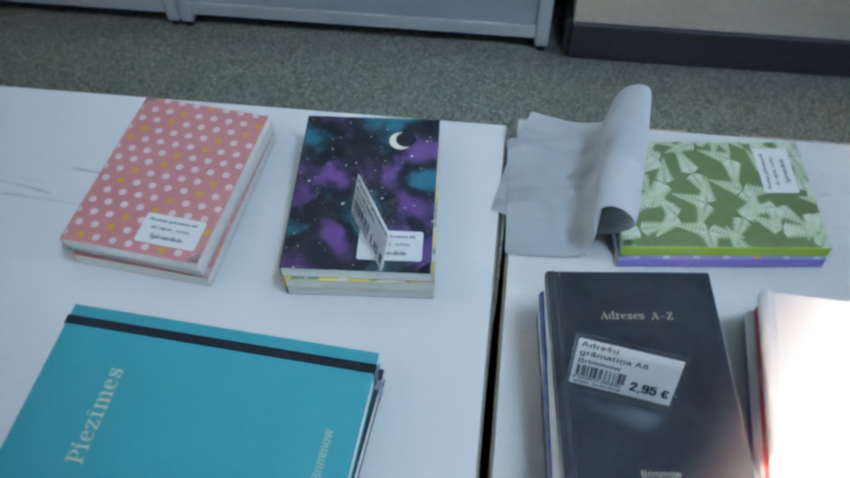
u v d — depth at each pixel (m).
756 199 0.636
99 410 0.523
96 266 0.627
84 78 1.611
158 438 0.511
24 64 1.636
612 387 0.489
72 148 0.700
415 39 1.670
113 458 0.504
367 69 1.618
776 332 0.534
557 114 1.540
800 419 0.498
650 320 0.526
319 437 0.511
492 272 0.620
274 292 0.611
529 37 1.670
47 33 1.692
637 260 0.617
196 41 1.673
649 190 0.643
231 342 0.550
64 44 1.671
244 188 0.655
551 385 0.514
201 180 0.637
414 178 0.636
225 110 0.682
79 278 0.620
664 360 0.465
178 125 0.672
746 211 0.629
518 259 0.629
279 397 0.527
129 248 0.599
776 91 1.571
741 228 0.620
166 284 0.616
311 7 1.634
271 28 1.695
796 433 0.493
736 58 1.585
